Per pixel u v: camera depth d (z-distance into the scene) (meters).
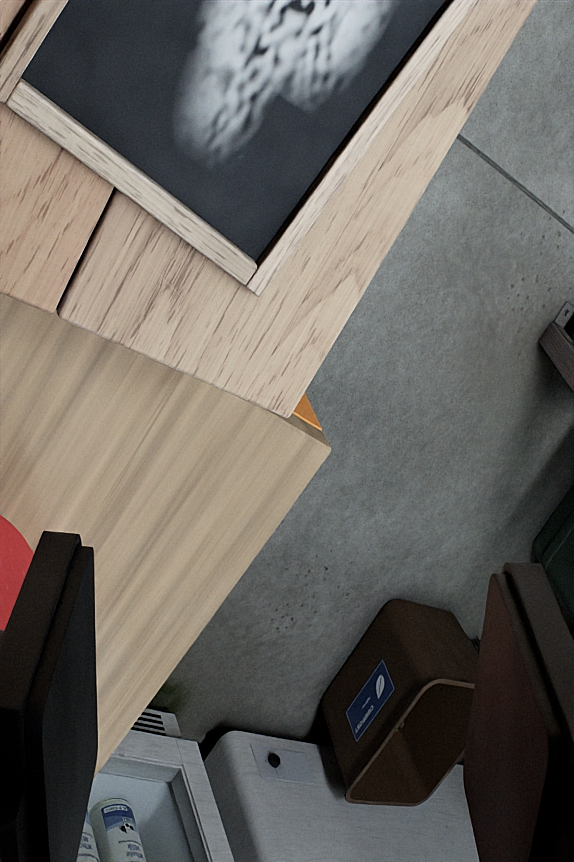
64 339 0.541
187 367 0.483
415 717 2.201
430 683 1.888
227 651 1.945
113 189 0.425
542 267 1.719
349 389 1.702
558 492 2.075
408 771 2.176
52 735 0.113
